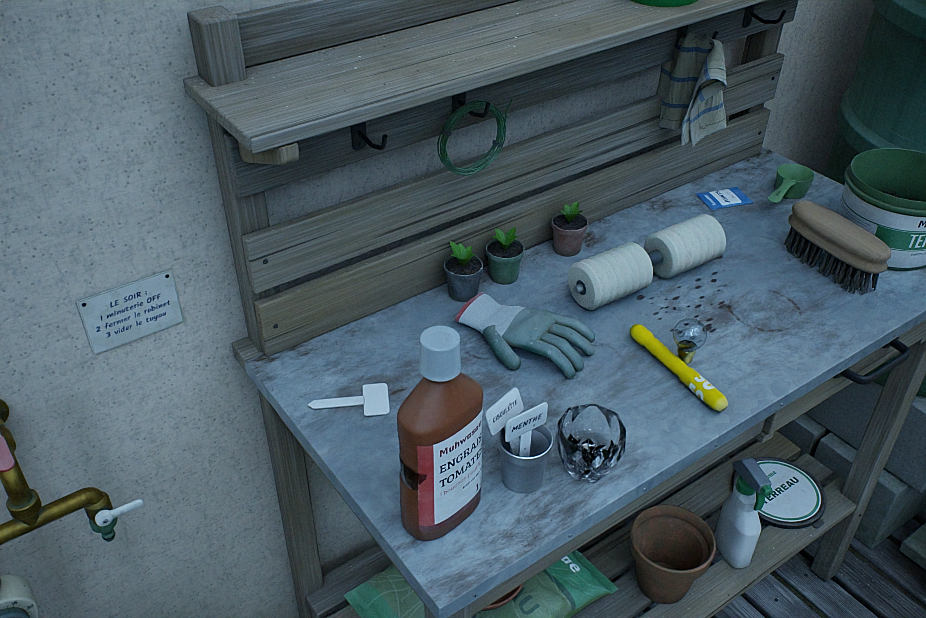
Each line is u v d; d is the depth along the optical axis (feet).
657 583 5.216
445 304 4.481
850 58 6.340
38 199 3.422
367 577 5.511
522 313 4.221
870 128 5.505
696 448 3.723
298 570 5.239
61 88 3.263
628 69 4.599
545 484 3.559
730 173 5.554
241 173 3.558
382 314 4.414
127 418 4.204
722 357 4.182
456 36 3.792
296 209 4.156
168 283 3.939
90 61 3.274
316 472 5.217
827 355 4.198
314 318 4.193
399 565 3.308
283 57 3.573
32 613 3.802
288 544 5.200
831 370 4.149
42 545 4.298
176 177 3.711
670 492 6.111
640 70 4.664
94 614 4.743
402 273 4.386
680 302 4.509
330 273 4.166
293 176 3.711
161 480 4.531
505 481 3.525
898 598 6.439
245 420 4.661
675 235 4.535
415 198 4.181
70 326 3.779
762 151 5.785
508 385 4.013
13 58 3.120
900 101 5.240
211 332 4.233
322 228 3.944
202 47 3.291
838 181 5.902
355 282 4.230
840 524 6.184
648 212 5.188
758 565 5.608
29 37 3.115
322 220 3.921
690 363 4.146
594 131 4.690
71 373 3.900
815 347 4.242
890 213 4.549
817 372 4.103
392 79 3.440
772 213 5.187
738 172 5.564
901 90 5.216
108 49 3.289
